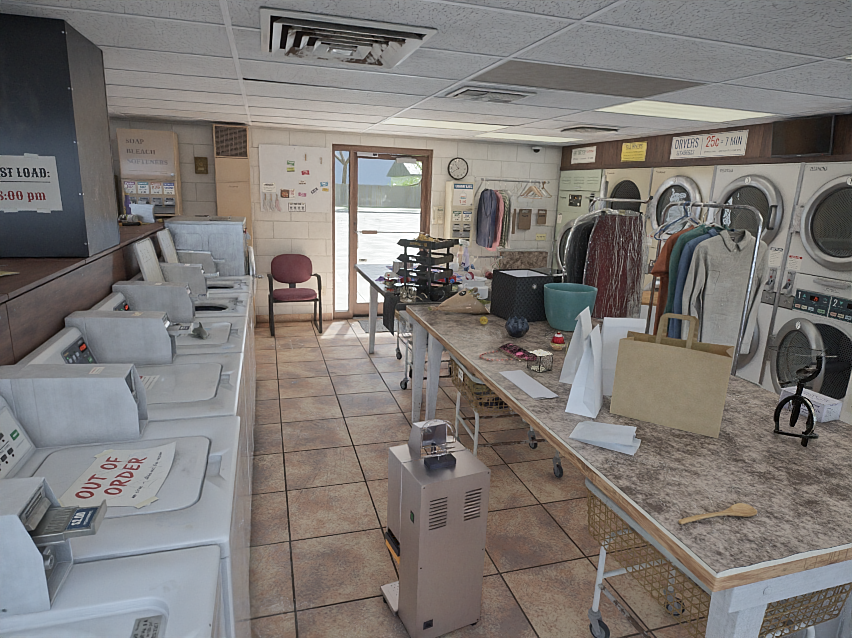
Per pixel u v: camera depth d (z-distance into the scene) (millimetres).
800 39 1987
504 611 2153
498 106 3896
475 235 6929
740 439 1734
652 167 5366
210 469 1444
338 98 3816
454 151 6586
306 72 2958
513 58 2451
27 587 909
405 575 1993
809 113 3621
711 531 1248
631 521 1658
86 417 1495
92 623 934
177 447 1514
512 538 2610
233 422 1687
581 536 2644
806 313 3874
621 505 1404
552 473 3230
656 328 2984
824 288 3725
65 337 1928
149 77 3257
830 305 3702
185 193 5840
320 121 5259
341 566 2373
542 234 7199
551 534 2652
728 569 1123
